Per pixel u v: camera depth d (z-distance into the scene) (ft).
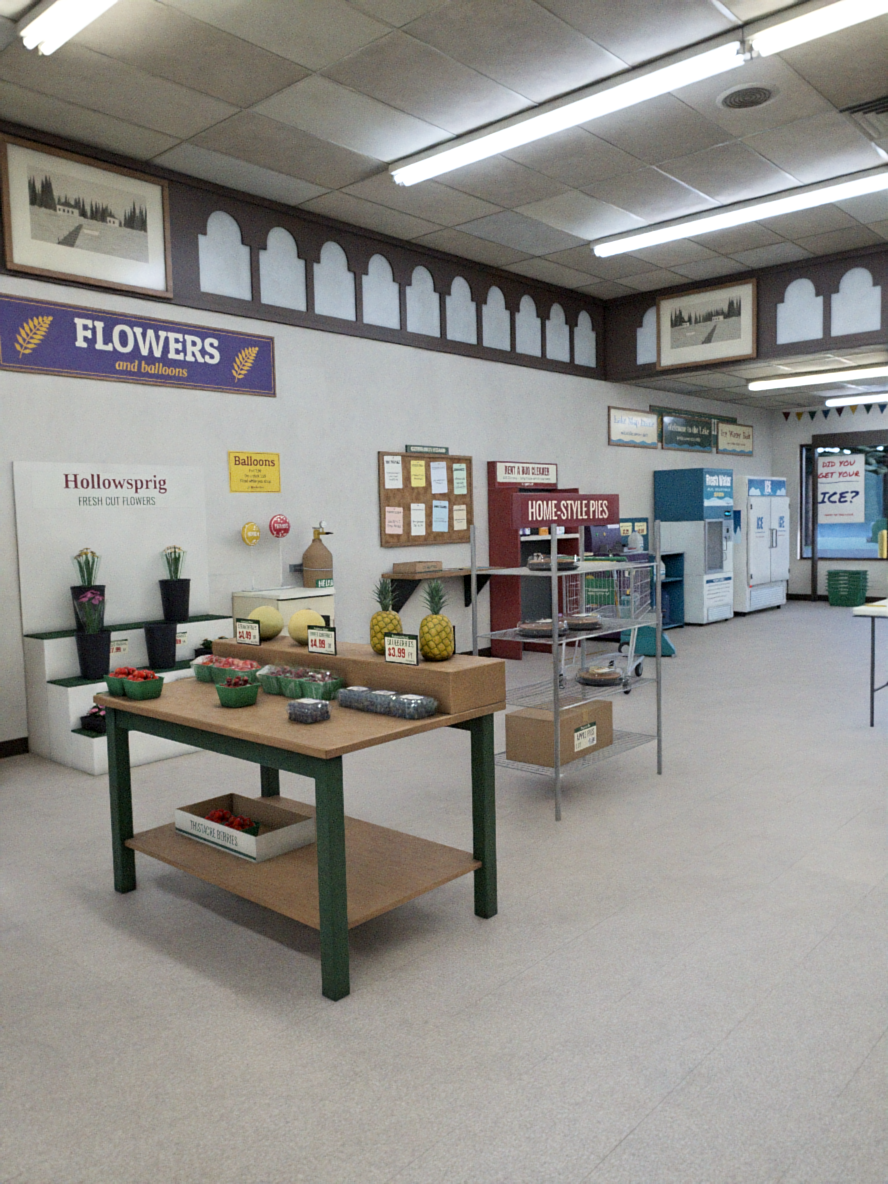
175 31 14.304
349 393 24.095
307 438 23.088
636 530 33.927
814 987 8.525
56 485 18.247
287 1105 6.989
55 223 17.972
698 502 34.895
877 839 12.277
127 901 10.841
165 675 18.218
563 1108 6.876
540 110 17.171
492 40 14.798
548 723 13.717
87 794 15.190
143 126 17.674
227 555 21.413
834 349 27.887
